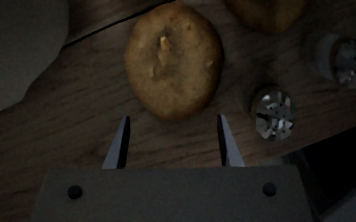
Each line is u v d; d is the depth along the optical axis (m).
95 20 0.313
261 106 0.224
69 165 0.351
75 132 0.342
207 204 0.134
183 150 0.327
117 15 0.309
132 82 0.311
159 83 0.303
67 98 0.335
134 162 0.338
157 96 0.306
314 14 0.274
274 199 0.131
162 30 0.292
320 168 0.723
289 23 0.274
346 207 0.422
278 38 0.287
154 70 0.300
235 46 0.296
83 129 0.340
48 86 0.336
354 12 0.264
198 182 0.143
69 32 0.320
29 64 0.222
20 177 0.366
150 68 0.301
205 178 0.144
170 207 0.135
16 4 0.179
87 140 0.342
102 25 0.313
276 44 0.289
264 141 0.311
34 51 0.219
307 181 0.543
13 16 0.176
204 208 0.132
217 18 0.294
